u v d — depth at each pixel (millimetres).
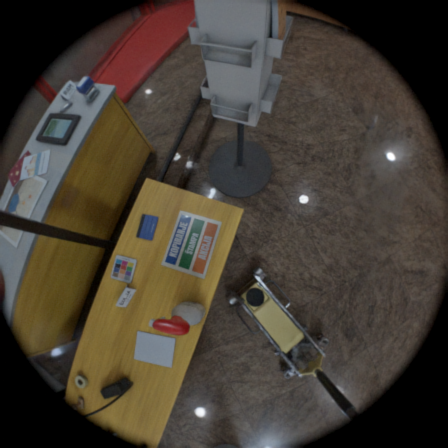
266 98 734
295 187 1294
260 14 392
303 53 1549
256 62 525
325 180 1288
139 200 859
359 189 1257
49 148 751
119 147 976
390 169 1268
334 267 1168
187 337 725
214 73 609
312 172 1307
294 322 1012
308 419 988
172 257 792
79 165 786
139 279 786
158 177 1255
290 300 1090
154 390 690
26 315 706
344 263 1167
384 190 1241
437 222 1160
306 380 1044
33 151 759
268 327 1015
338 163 1306
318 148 1341
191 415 1047
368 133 1339
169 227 822
